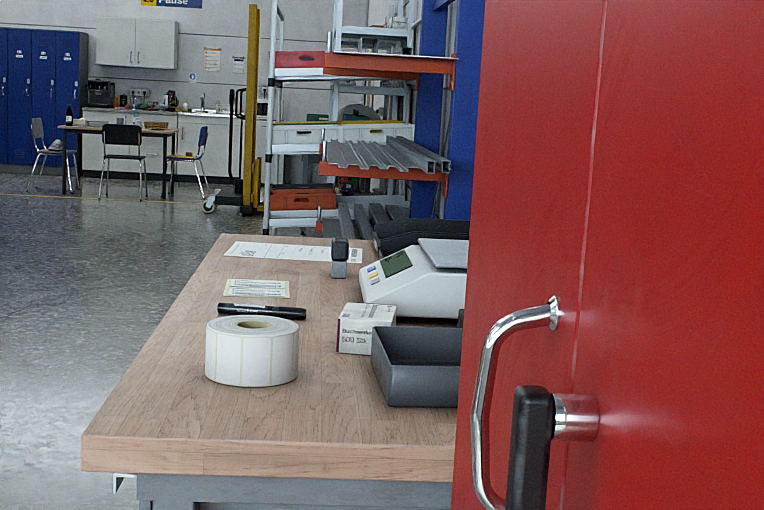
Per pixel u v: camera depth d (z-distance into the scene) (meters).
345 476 1.047
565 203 0.585
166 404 1.136
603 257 0.504
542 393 0.499
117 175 13.136
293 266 2.081
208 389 1.201
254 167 10.034
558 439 0.504
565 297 0.576
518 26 0.748
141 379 1.227
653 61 0.442
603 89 0.517
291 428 1.078
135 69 13.460
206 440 1.033
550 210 0.621
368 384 1.259
